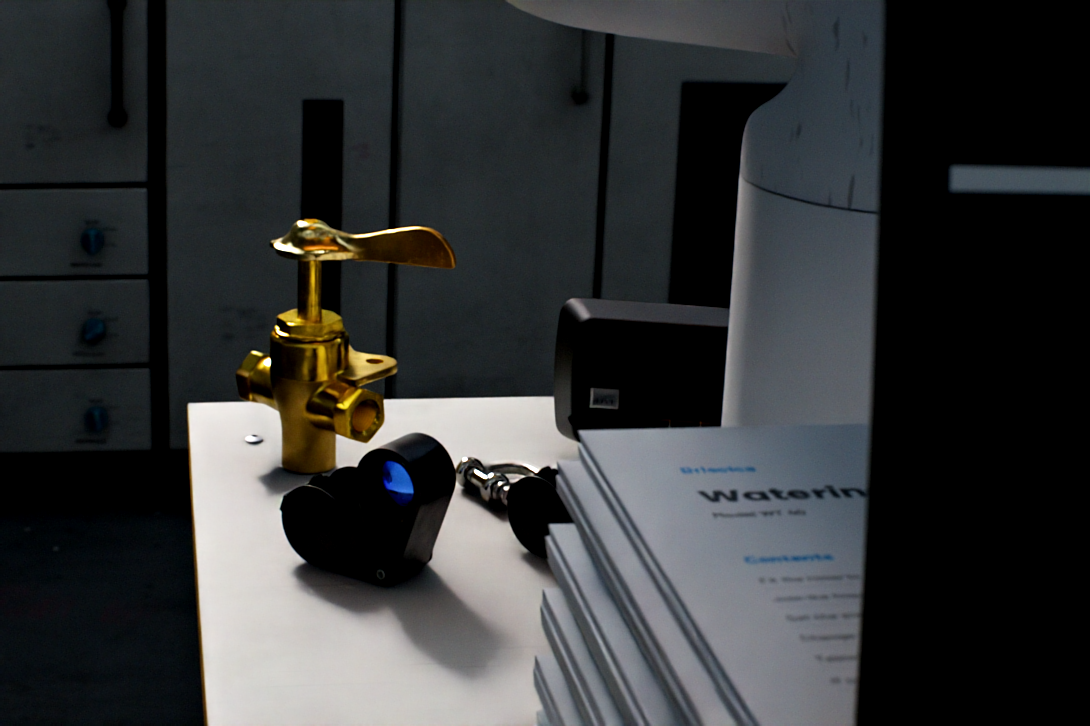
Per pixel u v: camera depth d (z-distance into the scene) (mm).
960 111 266
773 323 506
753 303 513
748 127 514
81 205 2895
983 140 267
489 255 3036
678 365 784
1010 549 277
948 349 271
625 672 361
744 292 517
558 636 418
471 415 857
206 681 607
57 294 2930
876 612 275
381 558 680
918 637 277
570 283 3074
